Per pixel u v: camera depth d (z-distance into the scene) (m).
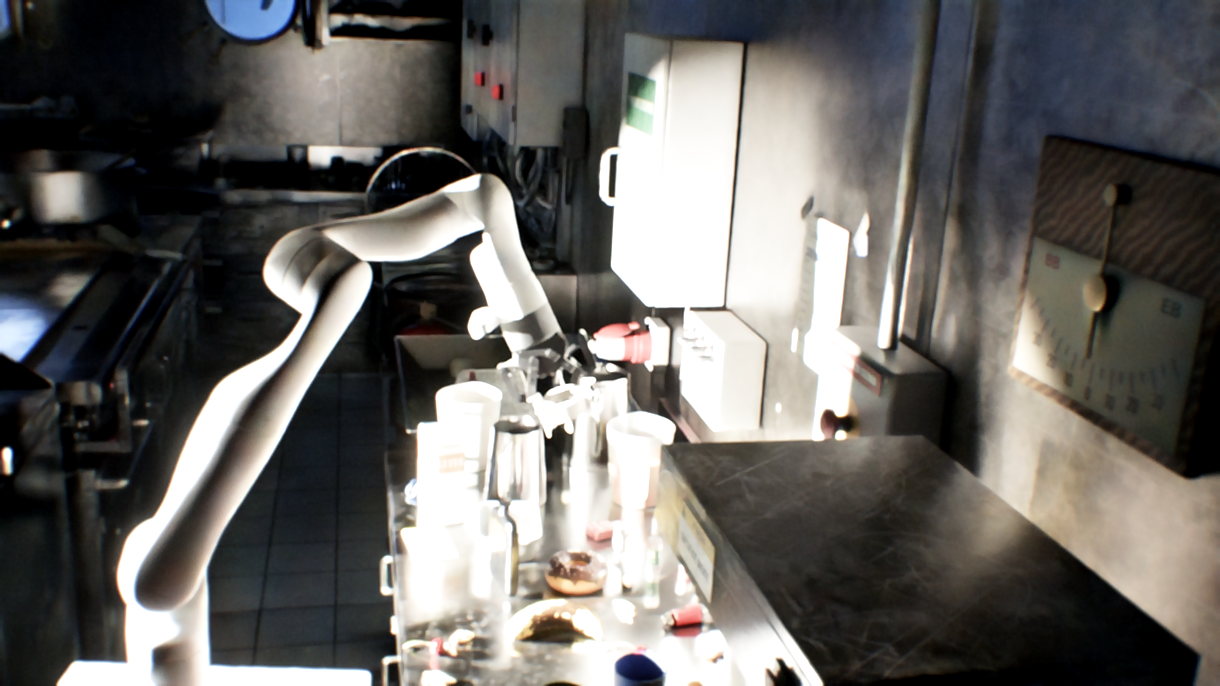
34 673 2.418
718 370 1.913
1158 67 0.979
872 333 1.460
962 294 1.296
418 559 1.962
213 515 1.418
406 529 2.075
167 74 5.661
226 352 5.569
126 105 5.667
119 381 2.736
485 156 4.450
